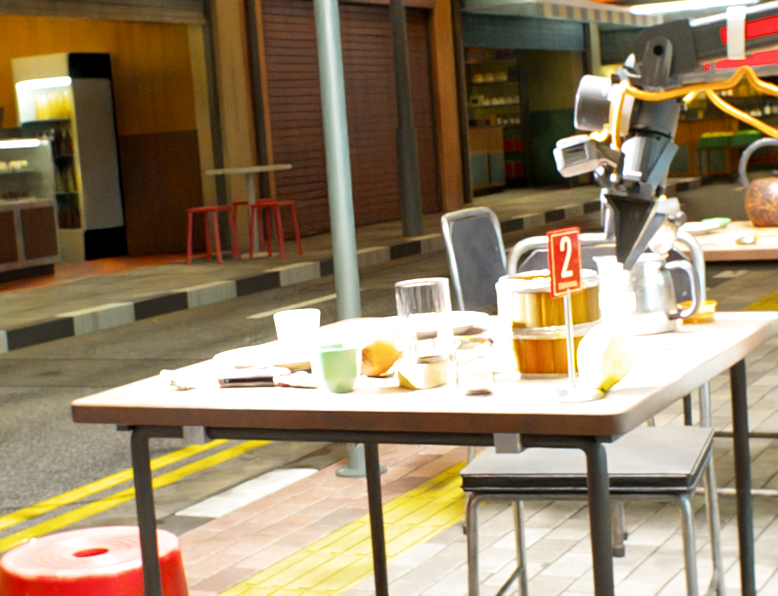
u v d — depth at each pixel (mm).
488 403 1786
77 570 2322
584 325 1928
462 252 4194
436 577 3754
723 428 5261
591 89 1823
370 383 1992
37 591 2323
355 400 1873
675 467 2632
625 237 1787
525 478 2678
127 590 2330
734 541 3873
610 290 2249
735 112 2293
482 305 4260
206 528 4406
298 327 2315
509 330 1949
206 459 5358
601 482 1764
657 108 1801
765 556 3727
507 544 4002
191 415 1925
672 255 2977
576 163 1823
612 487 2634
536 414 1718
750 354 6765
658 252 2234
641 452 2769
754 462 4718
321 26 4795
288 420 1863
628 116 1809
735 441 2353
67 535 2546
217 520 4488
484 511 4359
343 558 3991
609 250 3035
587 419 1691
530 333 1927
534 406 1746
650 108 1802
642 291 2230
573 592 3558
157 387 2091
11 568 2367
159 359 7983
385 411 1802
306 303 10190
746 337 2158
